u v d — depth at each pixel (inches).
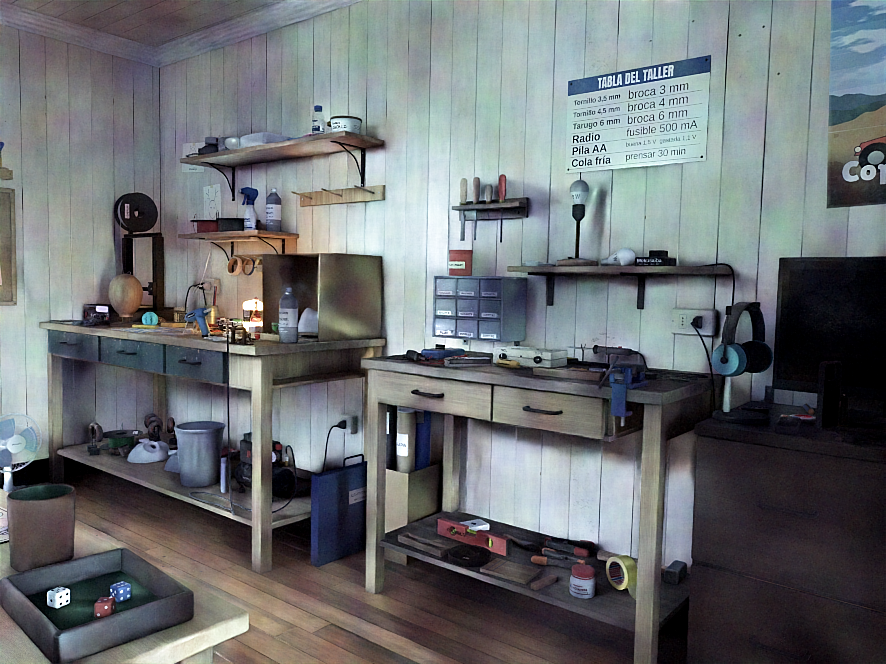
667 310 84.40
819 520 57.41
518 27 95.66
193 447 112.79
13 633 26.57
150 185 151.77
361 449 118.01
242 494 110.59
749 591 61.07
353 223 116.94
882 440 57.49
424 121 106.57
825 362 60.87
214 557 102.28
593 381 72.05
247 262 134.37
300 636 80.05
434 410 83.42
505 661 75.66
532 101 94.77
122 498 128.77
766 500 59.88
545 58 93.27
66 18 133.35
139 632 26.27
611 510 90.02
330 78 118.97
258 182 132.18
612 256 85.22
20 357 133.71
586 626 83.90
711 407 78.98
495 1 97.78
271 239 130.52
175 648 26.18
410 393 85.68
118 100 145.27
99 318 129.84
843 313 66.26
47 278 136.62
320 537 99.51
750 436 60.02
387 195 111.89
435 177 105.68
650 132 84.54
